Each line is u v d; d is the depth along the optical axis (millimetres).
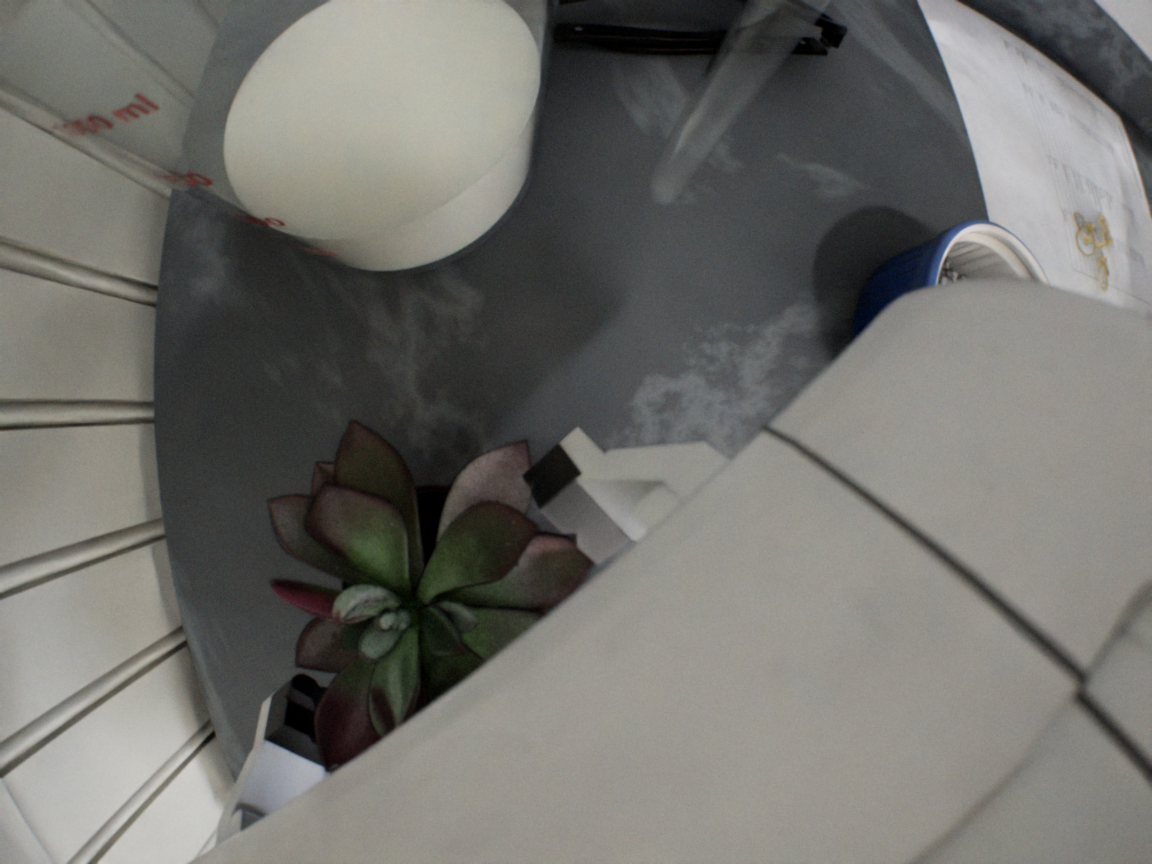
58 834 64
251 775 71
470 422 159
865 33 160
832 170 163
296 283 151
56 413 112
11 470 89
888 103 163
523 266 157
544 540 97
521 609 96
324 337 153
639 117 156
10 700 69
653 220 159
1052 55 170
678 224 160
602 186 157
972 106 166
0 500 83
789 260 164
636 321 161
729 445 167
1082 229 178
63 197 98
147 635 153
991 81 167
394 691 81
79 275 117
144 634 151
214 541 154
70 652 105
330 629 100
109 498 141
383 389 156
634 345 162
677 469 63
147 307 163
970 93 166
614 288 160
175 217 143
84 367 126
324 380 154
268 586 157
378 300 154
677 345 163
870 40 160
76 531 120
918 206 167
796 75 159
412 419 158
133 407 158
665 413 164
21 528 91
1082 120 175
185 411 150
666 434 165
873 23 159
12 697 70
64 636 104
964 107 166
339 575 93
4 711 64
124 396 152
